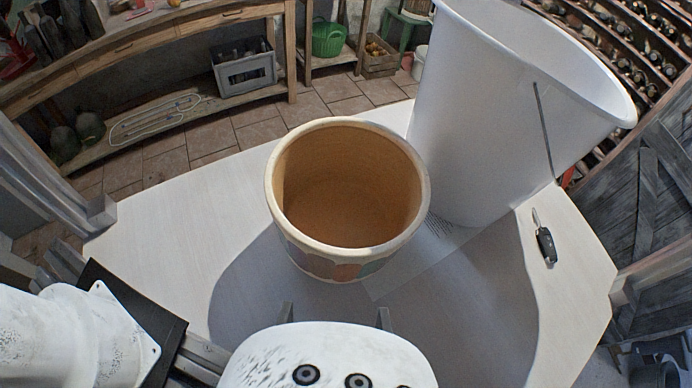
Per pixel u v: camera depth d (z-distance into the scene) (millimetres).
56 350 103
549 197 426
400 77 2169
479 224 362
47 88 769
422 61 1987
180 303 276
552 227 389
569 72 281
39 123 1124
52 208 223
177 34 1049
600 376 889
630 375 851
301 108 1817
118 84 1461
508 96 188
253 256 323
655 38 647
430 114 288
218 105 1568
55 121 1277
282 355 65
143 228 321
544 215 402
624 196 772
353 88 2002
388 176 325
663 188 583
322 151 320
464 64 208
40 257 966
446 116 261
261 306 290
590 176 1153
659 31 529
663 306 601
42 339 94
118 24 875
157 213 337
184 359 210
